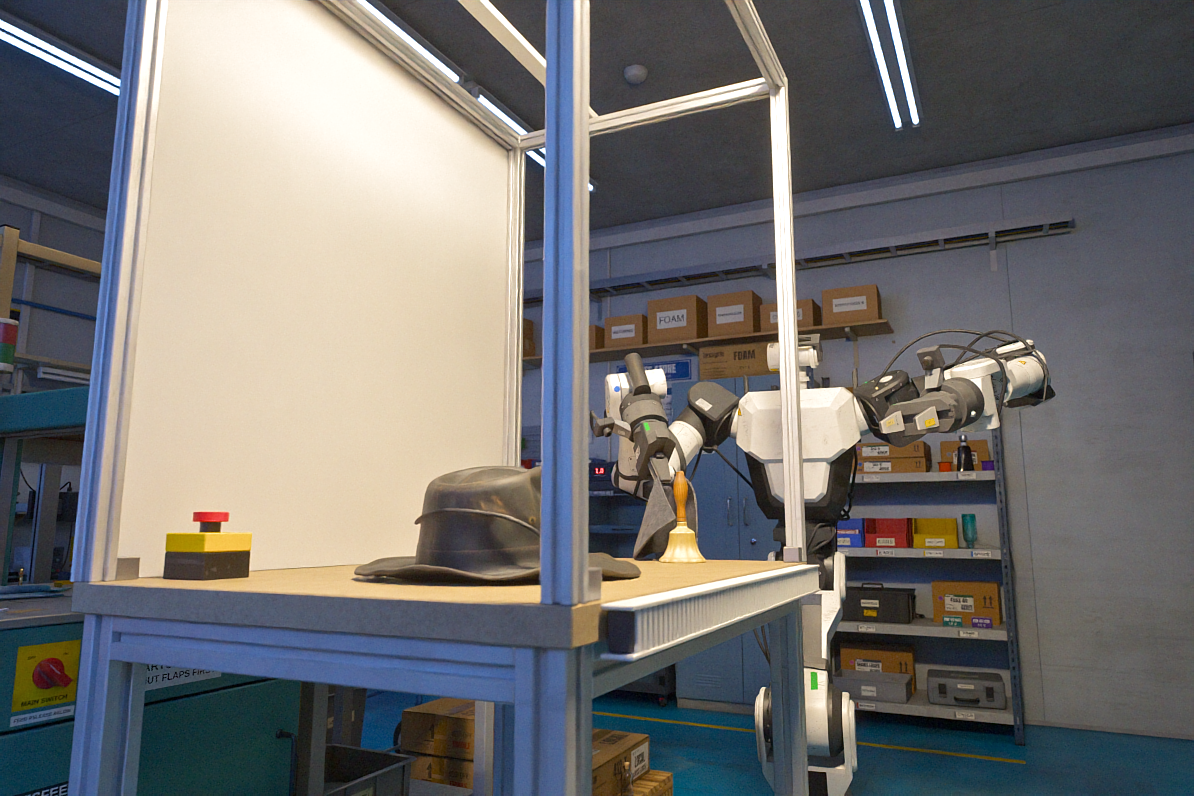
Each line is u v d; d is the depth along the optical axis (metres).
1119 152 4.222
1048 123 4.148
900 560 4.462
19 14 3.275
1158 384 4.044
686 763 3.398
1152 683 3.885
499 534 0.928
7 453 1.632
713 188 4.952
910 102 3.788
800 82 3.769
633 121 1.725
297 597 0.769
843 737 1.642
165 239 1.050
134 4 1.024
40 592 1.481
